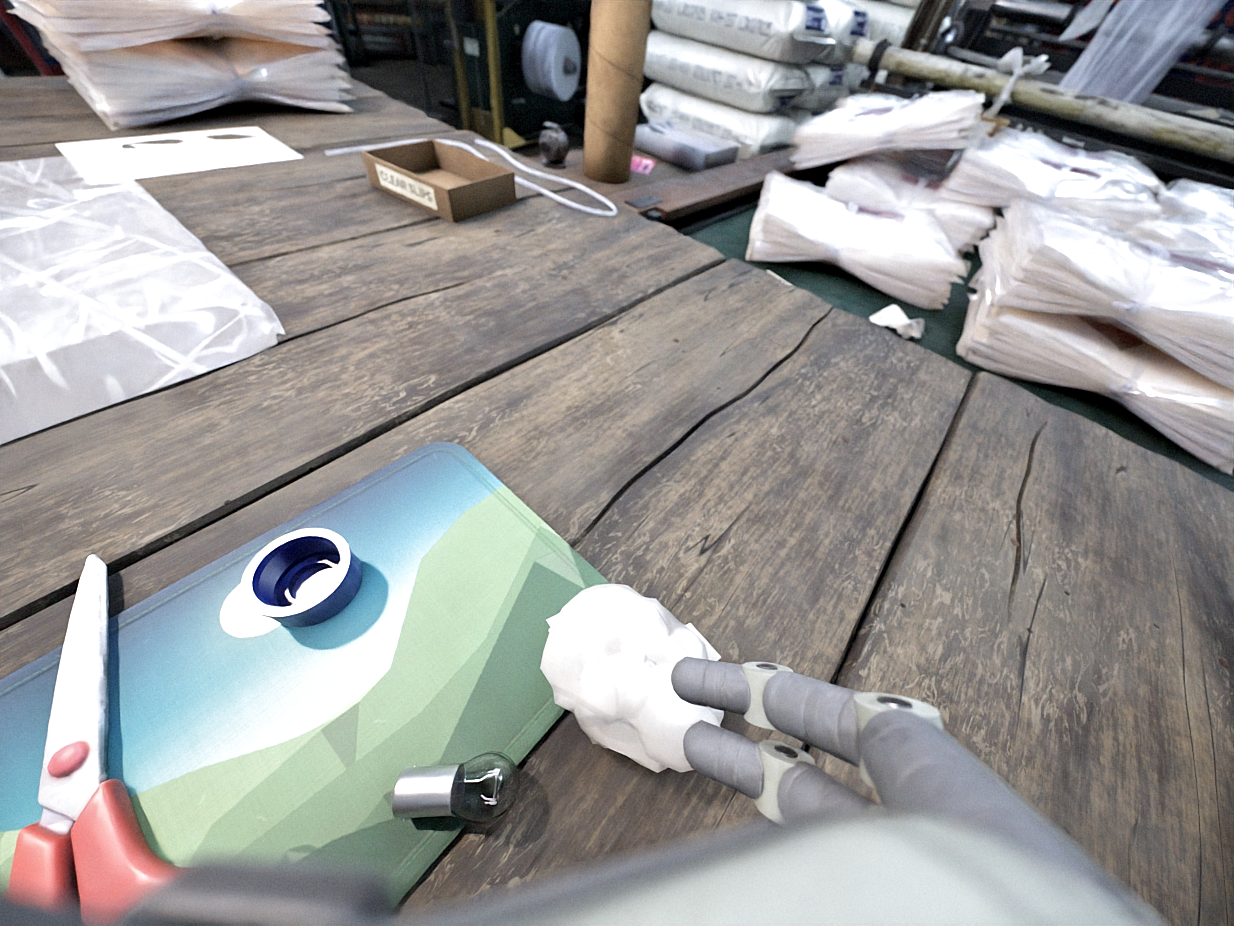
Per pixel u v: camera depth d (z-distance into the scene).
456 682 0.180
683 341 0.376
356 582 0.194
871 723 0.082
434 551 0.217
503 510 0.238
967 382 0.394
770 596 0.228
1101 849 0.174
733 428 0.311
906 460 0.313
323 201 0.461
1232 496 0.337
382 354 0.313
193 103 0.564
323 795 0.152
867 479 0.295
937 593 0.243
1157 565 0.279
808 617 0.223
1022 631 0.234
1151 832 0.180
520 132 3.219
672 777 0.171
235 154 0.514
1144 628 0.246
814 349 0.396
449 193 0.444
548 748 0.172
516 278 0.408
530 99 3.156
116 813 0.135
